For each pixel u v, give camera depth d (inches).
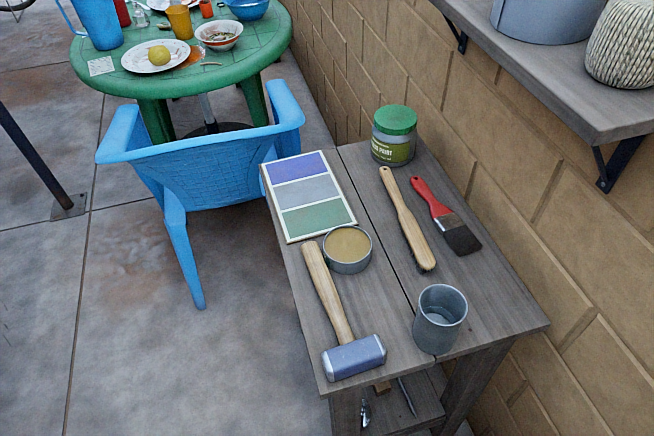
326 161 38.68
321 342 27.46
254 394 54.22
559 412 31.78
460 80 34.34
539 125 26.53
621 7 14.63
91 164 85.75
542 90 16.69
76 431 52.21
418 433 50.38
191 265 56.64
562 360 30.18
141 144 58.10
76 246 71.72
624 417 25.30
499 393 41.05
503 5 18.71
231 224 73.46
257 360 57.17
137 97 52.41
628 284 22.80
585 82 16.45
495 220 34.15
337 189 36.24
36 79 109.10
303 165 38.40
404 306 28.92
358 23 55.12
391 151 36.72
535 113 26.63
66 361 58.26
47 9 138.60
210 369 56.63
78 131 93.38
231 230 72.56
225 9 65.04
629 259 22.35
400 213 32.57
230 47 56.07
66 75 109.78
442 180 36.81
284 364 56.64
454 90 35.59
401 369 26.08
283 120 46.02
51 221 75.64
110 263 69.03
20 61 115.89
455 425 45.29
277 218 34.72
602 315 25.41
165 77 52.50
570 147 24.46
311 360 26.71
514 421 39.36
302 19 88.76
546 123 25.90
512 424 39.65
